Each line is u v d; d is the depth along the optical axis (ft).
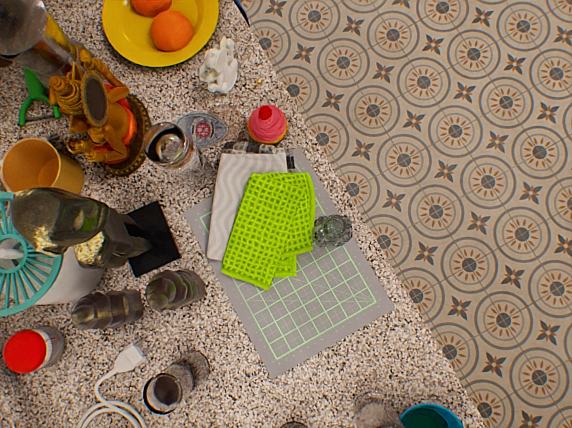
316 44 5.532
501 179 5.235
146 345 2.225
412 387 2.156
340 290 2.219
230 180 2.189
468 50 5.454
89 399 2.201
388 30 5.524
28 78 2.388
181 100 2.386
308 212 2.265
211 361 2.204
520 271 5.090
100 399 2.150
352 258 2.238
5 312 1.766
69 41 2.138
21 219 1.293
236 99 2.376
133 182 2.337
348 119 5.393
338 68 5.481
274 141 2.236
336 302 2.212
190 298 2.018
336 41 5.528
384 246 5.180
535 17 5.479
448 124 5.343
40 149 2.216
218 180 2.195
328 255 2.244
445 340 5.020
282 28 5.575
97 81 1.916
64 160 2.146
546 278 5.070
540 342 4.982
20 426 2.072
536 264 5.094
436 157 5.295
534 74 5.386
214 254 2.216
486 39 5.465
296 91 5.462
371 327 2.199
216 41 2.423
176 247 2.258
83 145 1.902
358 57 5.491
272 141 2.235
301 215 2.219
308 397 2.166
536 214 5.168
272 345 2.196
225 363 2.201
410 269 5.135
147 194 2.326
